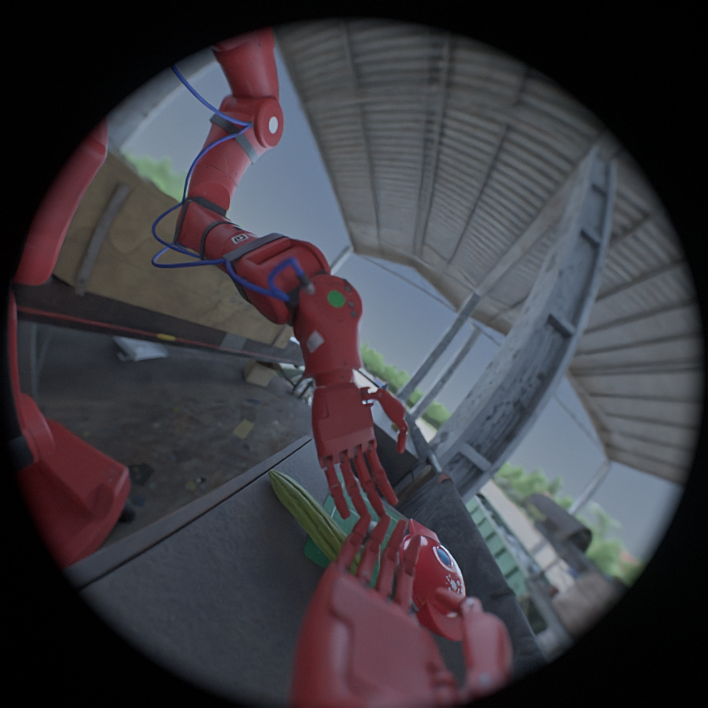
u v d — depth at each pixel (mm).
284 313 168
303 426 1962
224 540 102
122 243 280
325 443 168
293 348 1726
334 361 160
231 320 910
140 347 889
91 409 430
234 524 121
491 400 948
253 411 1551
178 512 95
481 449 1019
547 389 842
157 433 687
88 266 219
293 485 185
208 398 1235
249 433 1280
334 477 167
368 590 72
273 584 92
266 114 131
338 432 174
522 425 889
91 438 367
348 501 251
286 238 169
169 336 616
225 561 87
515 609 92
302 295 150
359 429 185
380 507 155
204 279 629
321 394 176
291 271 159
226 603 60
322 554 144
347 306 167
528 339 897
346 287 169
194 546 81
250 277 139
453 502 388
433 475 618
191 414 985
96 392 496
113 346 746
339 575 72
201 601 52
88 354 542
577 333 779
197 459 778
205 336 837
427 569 124
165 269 460
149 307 484
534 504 3000
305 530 164
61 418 278
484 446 1016
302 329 187
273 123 155
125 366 758
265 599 77
